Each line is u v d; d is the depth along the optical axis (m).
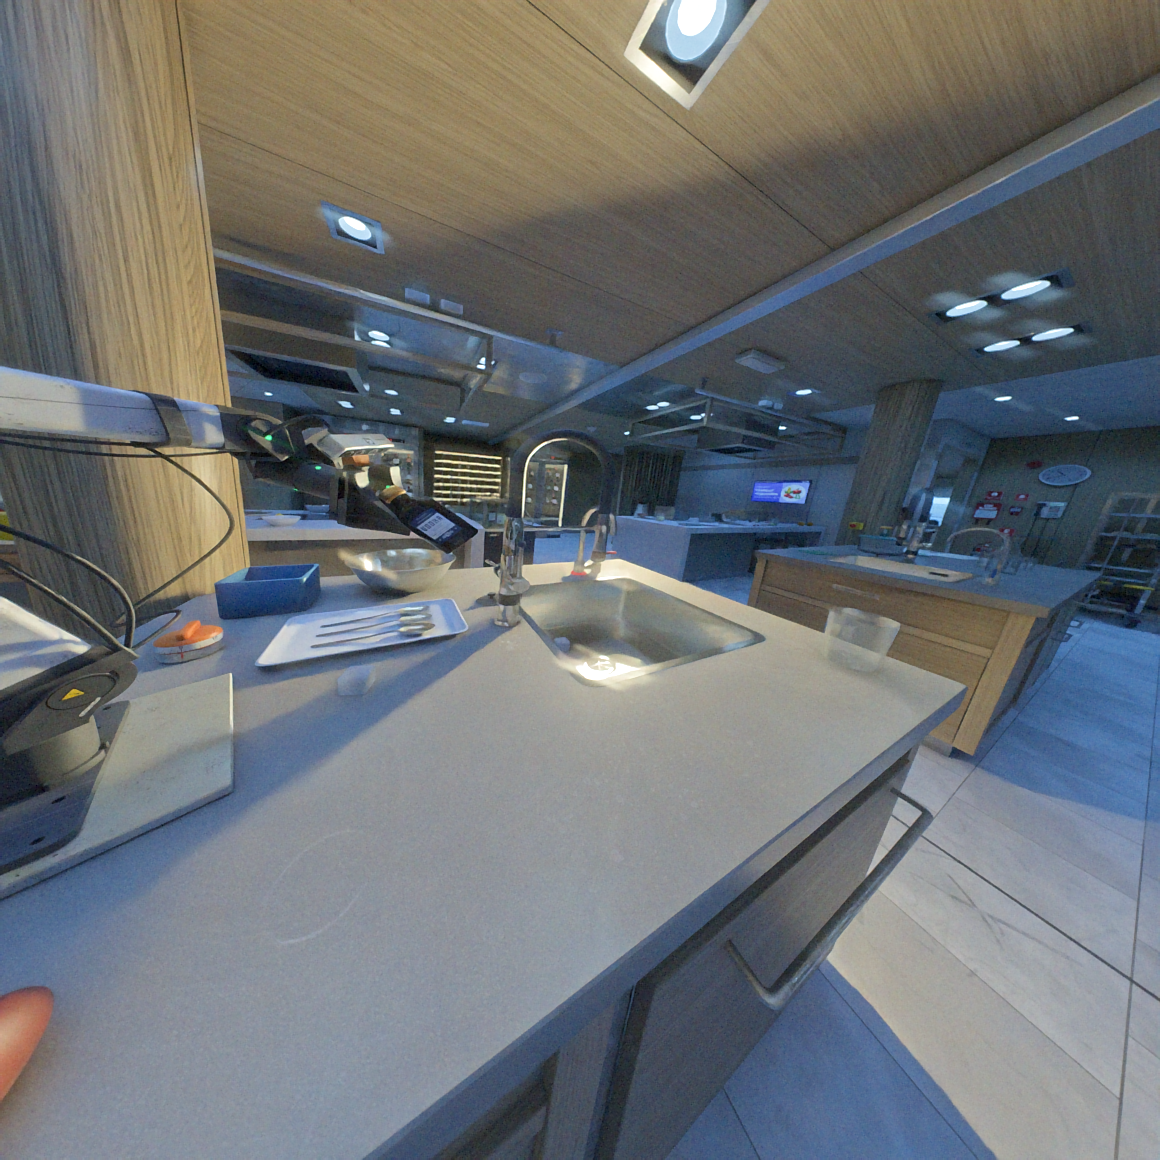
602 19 0.575
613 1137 0.300
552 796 0.281
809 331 1.566
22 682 0.228
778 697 0.443
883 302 1.316
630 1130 0.302
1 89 0.439
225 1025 0.155
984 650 1.093
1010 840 0.902
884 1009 0.584
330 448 0.337
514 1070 0.159
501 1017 0.162
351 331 1.709
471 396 2.236
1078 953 0.674
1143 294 1.187
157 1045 0.149
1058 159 0.713
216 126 0.789
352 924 0.193
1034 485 3.589
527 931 0.194
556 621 0.954
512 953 0.185
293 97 0.720
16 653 0.227
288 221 1.071
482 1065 0.148
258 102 0.733
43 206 0.476
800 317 1.454
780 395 2.510
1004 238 0.981
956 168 0.790
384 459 4.800
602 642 0.883
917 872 0.808
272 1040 0.152
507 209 0.977
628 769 0.313
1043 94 0.643
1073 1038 0.563
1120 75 0.610
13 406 0.214
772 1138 0.459
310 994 0.166
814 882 0.396
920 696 0.465
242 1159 0.125
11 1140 0.126
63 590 0.577
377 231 1.089
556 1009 0.166
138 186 0.537
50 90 0.461
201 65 0.672
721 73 0.639
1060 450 3.444
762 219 0.963
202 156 0.866
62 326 0.507
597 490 7.236
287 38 0.624
